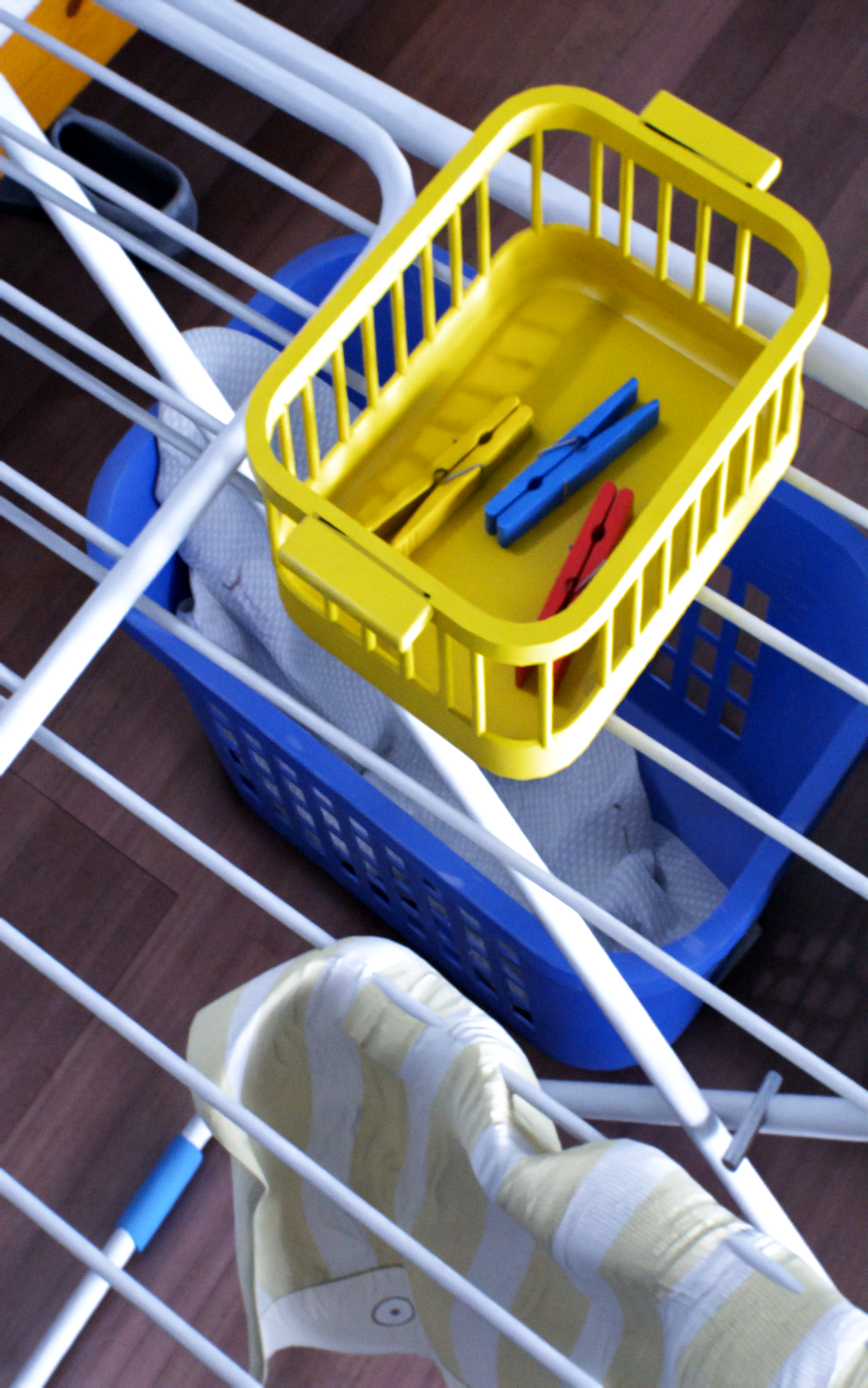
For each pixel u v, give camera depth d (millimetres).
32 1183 1629
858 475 1912
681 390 784
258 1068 735
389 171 819
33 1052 1680
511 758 699
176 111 869
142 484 1647
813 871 1726
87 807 1784
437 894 1562
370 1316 900
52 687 716
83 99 2180
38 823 1779
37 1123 1652
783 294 2016
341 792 1483
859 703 1499
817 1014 1666
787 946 1695
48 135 2045
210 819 1773
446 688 694
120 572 735
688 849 1715
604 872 1675
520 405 783
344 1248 865
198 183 2117
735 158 742
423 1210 761
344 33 2209
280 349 1723
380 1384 1545
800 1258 635
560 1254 667
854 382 788
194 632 747
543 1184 653
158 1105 1655
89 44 1875
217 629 1704
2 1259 1602
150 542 740
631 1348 716
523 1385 813
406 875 1576
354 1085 760
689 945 1416
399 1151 780
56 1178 1630
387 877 1617
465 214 2082
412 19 2215
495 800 1080
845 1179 1602
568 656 724
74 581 1894
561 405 783
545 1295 761
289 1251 849
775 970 1686
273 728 1510
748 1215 1163
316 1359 1555
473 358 795
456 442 764
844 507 761
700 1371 642
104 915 1735
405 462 773
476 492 766
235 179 2118
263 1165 786
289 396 710
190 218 2045
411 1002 677
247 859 1754
